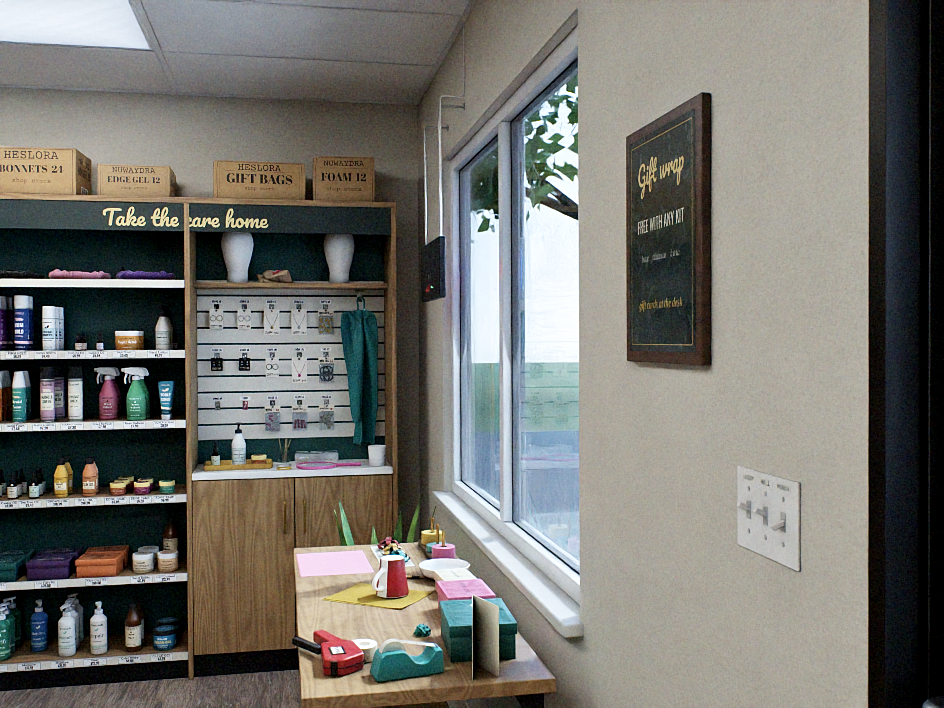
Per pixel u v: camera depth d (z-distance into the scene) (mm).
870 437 1048
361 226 4126
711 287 1434
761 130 1281
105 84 4099
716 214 1416
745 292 1329
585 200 2026
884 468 1025
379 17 3264
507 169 2940
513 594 2694
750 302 1315
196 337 4268
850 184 1081
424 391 4364
